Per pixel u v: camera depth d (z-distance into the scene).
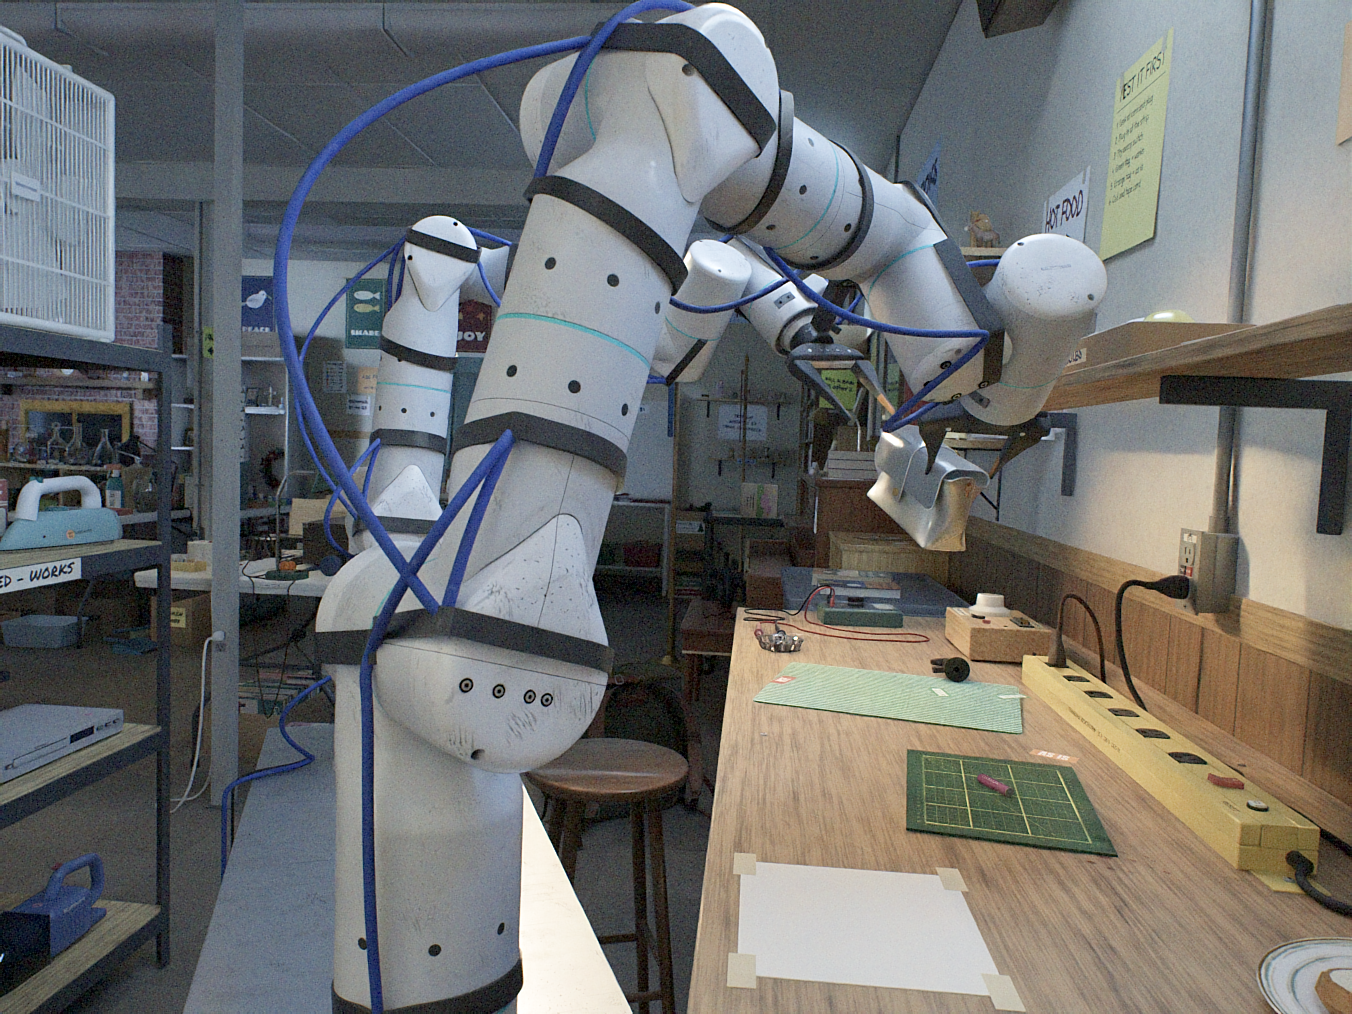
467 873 0.610
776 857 0.793
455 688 0.522
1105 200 1.745
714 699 4.743
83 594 5.836
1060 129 2.051
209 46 3.591
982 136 2.805
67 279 1.915
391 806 0.602
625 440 0.606
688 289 1.422
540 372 0.570
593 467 0.581
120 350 1.953
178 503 5.963
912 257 0.912
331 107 4.473
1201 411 1.340
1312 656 1.041
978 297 0.873
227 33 2.980
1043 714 1.274
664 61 0.595
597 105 0.643
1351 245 1.014
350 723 0.621
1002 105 2.578
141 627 5.622
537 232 0.595
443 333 1.355
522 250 0.603
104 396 8.406
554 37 3.394
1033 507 2.126
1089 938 0.678
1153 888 0.762
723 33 0.604
